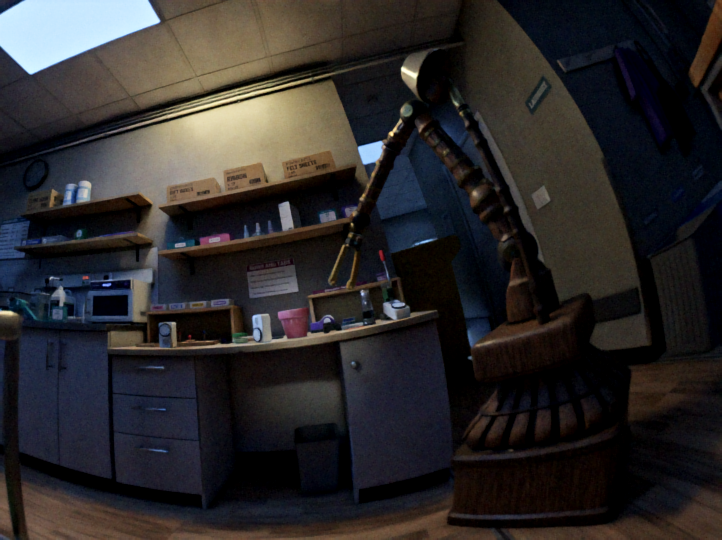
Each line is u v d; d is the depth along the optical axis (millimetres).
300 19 2175
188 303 1769
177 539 650
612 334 666
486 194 863
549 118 1338
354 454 847
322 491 893
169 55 2409
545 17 1373
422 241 6246
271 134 2374
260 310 1781
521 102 1593
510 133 1780
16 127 3020
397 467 750
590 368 351
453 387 1752
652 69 796
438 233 3397
